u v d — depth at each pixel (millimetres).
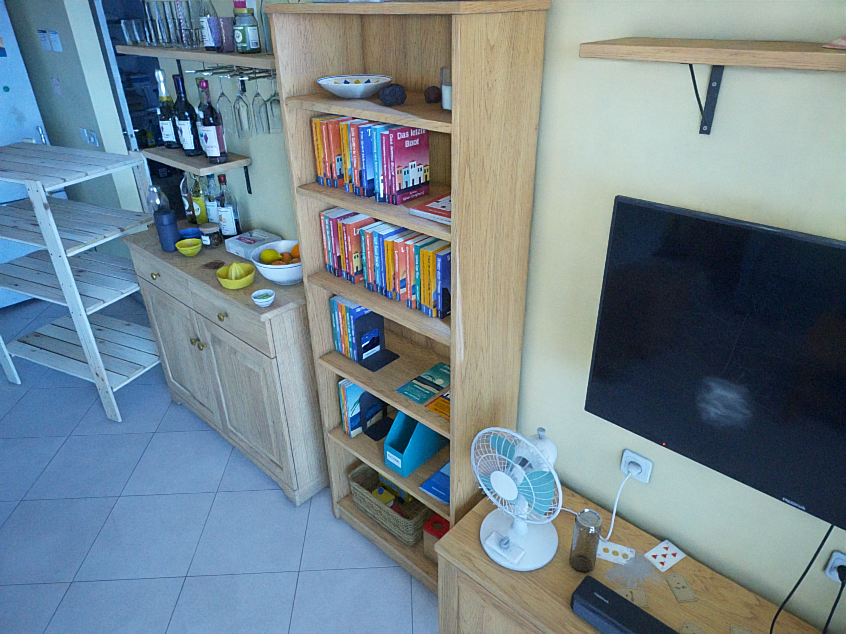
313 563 2113
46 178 2362
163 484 2471
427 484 1830
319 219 1747
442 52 1482
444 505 1773
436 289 1499
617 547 1556
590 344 1530
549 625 1368
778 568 1395
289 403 2134
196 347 2484
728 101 1104
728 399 1128
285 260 2119
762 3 1013
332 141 1566
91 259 3045
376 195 1506
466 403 1547
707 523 1486
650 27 1150
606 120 1279
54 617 1945
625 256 1166
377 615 1931
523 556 1511
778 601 1428
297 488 2317
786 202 1100
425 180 1532
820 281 945
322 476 2405
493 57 1182
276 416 2157
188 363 2614
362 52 1670
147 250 2410
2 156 2716
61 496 2421
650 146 1235
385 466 1924
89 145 3530
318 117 1581
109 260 3029
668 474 1513
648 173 1259
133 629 1903
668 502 1546
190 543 2200
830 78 987
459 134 1180
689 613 1388
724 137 1131
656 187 1258
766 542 1391
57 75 3466
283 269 1998
